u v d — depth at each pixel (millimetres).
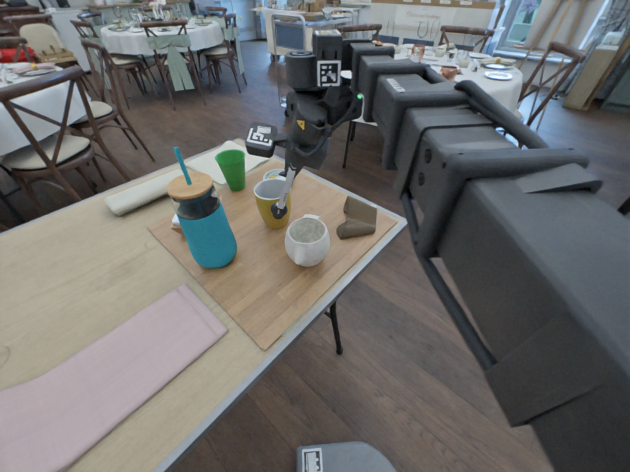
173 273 601
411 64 240
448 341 1252
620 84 3093
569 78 3646
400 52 2252
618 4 3072
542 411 79
